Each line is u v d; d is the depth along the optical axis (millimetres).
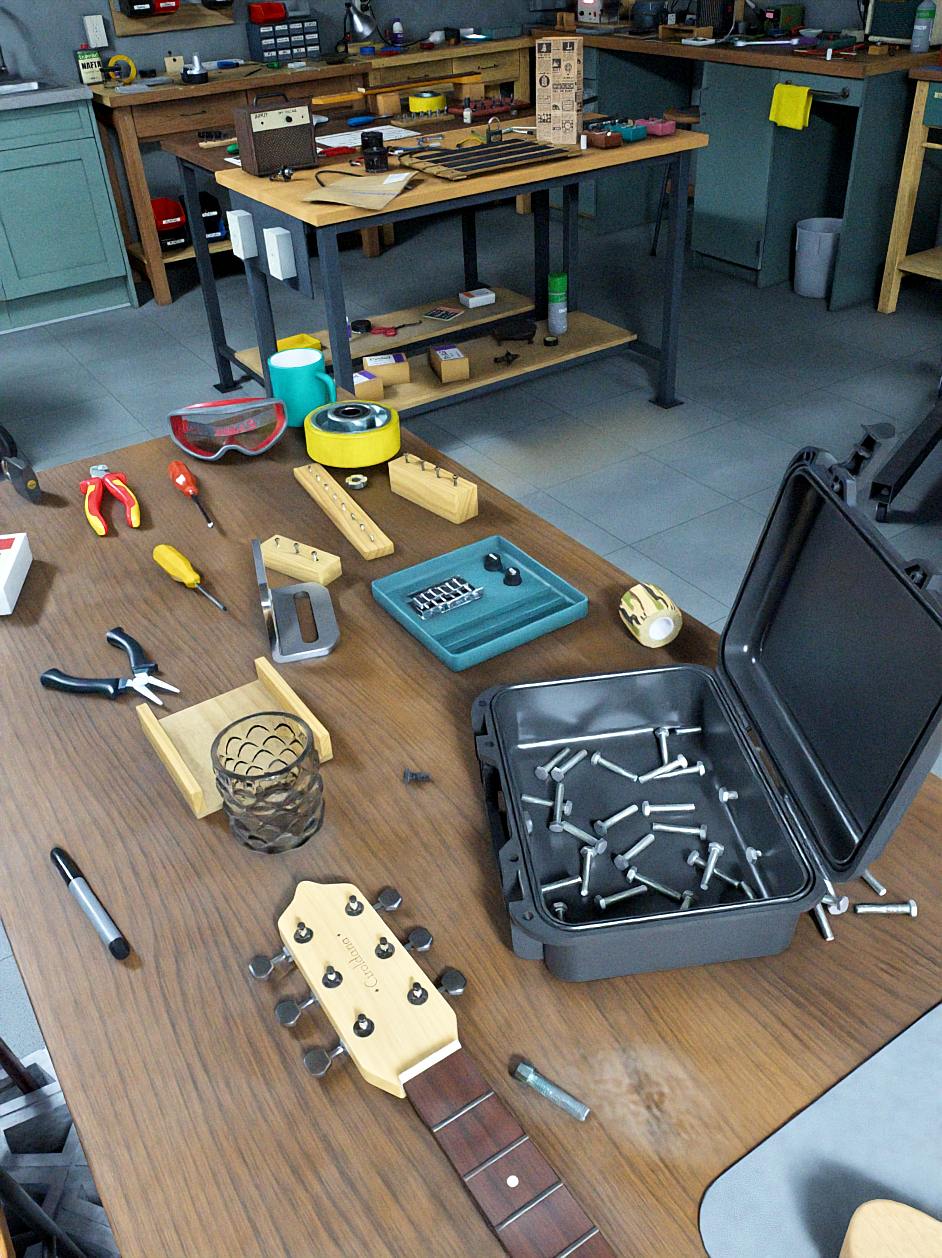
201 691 1023
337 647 1072
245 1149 646
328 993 703
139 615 1137
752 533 2861
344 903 765
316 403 1502
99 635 1109
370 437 1361
